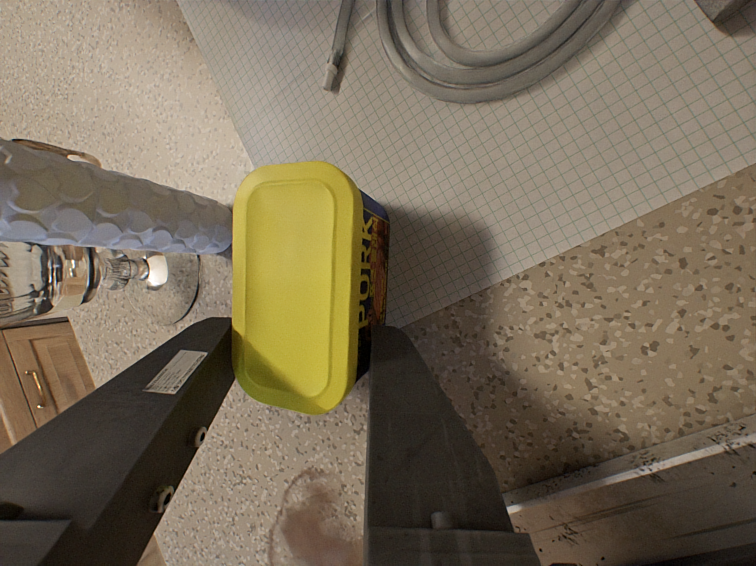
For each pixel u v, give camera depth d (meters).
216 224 0.160
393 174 0.140
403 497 0.067
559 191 0.117
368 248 0.113
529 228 0.122
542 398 0.124
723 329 0.103
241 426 0.181
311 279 0.101
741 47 0.098
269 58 0.159
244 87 0.166
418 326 0.140
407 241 0.139
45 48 0.227
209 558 0.196
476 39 0.125
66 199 0.100
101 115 0.209
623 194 0.110
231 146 0.172
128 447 0.072
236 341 0.114
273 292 0.106
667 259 0.107
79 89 0.216
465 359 0.133
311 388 0.103
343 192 0.095
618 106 0.110
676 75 0.104
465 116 0.128
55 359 1.303
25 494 0.063
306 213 0.100
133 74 0.196
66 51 0.219
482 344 0.131
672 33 0.103
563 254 0.118
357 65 0.143
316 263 0.100
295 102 0.155
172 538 0.208
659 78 0.105
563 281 0.119
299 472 0.168
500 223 0.125
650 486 0.103
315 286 0.100
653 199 0.108
